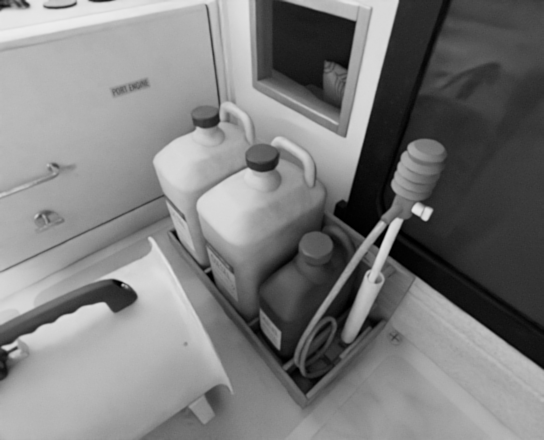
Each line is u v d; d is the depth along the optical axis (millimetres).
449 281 685
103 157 916
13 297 980
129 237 1147
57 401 453
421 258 717
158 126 972
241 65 968
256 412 762
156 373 508
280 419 752
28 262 955
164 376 515
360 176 743
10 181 797
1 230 851
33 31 677
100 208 1006
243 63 955
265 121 1012
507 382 671
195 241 867
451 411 761
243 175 679
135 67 832
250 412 762
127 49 796
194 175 726
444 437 725
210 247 742
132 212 1098
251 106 1033
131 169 997
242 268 671
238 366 835
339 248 715
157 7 809
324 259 595
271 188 644
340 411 762
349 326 775
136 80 853
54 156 830
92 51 751
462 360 746
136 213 1108
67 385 462
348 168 820
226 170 760
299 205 666
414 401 777
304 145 916
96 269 1049
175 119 995
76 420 460
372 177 715
